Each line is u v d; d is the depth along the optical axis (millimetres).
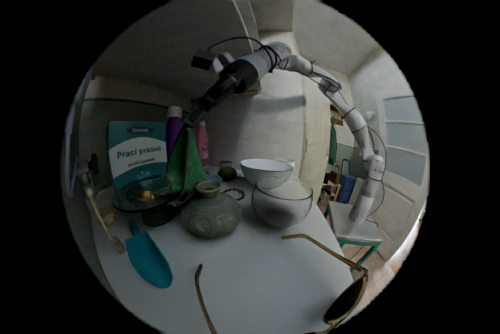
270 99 447
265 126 490
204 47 139
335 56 603
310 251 106
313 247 112
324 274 60
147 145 201
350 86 976
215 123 547
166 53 111
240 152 553
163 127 245
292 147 482
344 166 1530
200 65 125
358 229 218
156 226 130
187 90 398
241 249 123
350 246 588
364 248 427
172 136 292
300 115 432
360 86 688
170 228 138
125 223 98
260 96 454
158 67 156
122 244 53
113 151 102
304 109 419
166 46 84
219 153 584
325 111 1029
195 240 128
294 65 197
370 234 155
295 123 449
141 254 62
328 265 71
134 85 162
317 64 1084
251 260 105
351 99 1102
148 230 114
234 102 493
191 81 321
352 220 279
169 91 358
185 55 152
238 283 70
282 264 94
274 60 157
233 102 494
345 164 1515
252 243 135
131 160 156
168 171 148
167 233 125
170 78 251
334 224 300
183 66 204
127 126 127
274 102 447
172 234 127
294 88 398
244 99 477
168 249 96
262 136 506
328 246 104
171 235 124
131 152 154
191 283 59
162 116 375
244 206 238
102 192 93
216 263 96
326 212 491
